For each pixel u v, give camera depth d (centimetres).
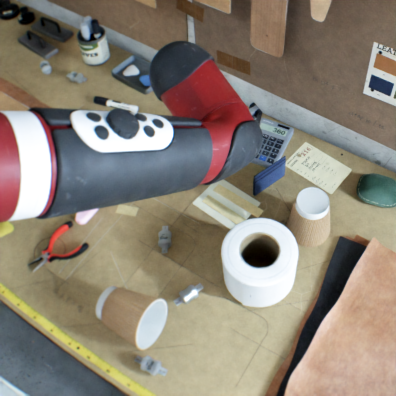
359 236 110.0
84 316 86.2
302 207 100.4
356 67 110.4
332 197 116.8
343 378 86.9
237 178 115.8
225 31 120.1
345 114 121.8
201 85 58.1
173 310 91.0
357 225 112.5
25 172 31.3
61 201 34.6
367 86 112.2
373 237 108.1
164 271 96.3
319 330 91.5
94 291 90.1
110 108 123.9
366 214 115.1
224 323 91.3
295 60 116.8
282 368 86.8
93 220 100.8
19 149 31.1
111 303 81.5
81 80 127.1
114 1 130.7
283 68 120.3
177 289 94.2
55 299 87.0
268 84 126.3
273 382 84.7
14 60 130.0
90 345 82.7
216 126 52.1
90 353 81.6
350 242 108.2
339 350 90.6
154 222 103.6
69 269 92.0
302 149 125.4
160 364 82.2
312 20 106.8
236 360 86.7
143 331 86.4
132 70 133.6
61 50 136.2
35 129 32.9
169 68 58.3
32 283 88.0
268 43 109.5
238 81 131.5
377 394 85.7
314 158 124.1
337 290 99.7
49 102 121.5
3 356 148.2
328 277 101.4
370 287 101.1
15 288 86.4
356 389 85.8
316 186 118.3
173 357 84.7
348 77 113.4
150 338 85.5
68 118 36.0
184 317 90.5
